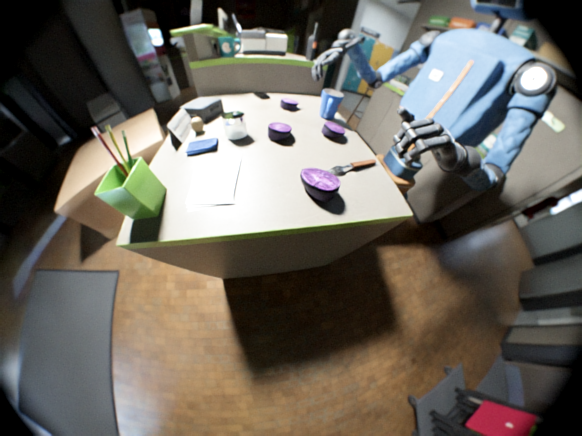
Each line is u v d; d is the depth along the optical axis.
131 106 1.999
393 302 0.883
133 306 0.685
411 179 0.691
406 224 1.249
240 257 0.398
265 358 0.676
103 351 0.473
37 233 0.671
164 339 0.635
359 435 0.417
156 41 1.402
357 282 0.946
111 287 0.698
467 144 0.322
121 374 0.444
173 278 0.831
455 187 0.795
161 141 0.747
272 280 0.910
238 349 0.685
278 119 0.469
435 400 0.402
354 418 0.487
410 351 0.699
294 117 0.491
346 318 0.823
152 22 1.084
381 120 1.430
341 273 0.970
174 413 0.412
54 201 0.925
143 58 1.501
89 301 0.599
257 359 0.668
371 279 0.962
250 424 0.456
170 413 0.406
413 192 1.230
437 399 0.403
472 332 0.718
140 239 0.216
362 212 0.295
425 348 0.700
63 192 0.469
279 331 0.762
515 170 0.452
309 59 0.515
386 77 0.456
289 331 0.767
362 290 0.919
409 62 0.357
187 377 0.550
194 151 0.332
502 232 1.538
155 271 0.830
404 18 1.668
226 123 0.332
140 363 0.521
